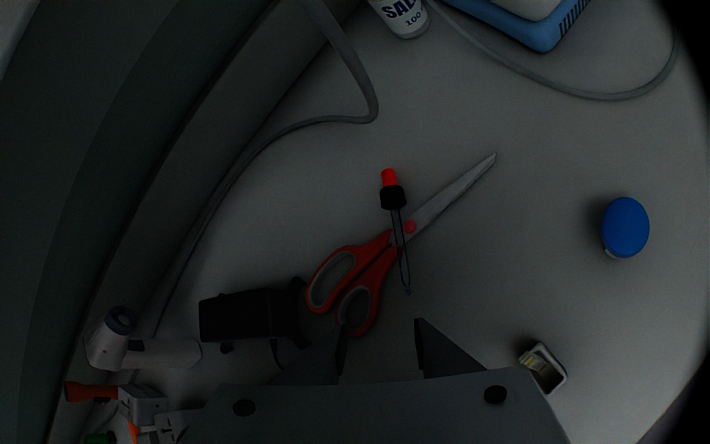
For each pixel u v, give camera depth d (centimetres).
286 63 41.7
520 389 7.8
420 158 32.6
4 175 29.9
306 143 40.9
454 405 8.0
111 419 56.7
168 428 37.0
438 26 34.0
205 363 43.3
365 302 32.9
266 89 42.7
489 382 8.5
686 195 17.4
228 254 44.4
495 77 29.5
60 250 40.7
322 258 36.5
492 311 26.3
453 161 30.7
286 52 40.7
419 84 34.1
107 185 40.1
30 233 36.2
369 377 31.0
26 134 29.4
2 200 31.2
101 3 26.3
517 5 21.7
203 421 8.5
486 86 30.0
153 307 52.4
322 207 37.8
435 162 31.7
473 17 31.7
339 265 35.3
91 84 31.3
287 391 9.8
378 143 35.5
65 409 57.2
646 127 20.3
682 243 17.3
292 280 36.0
